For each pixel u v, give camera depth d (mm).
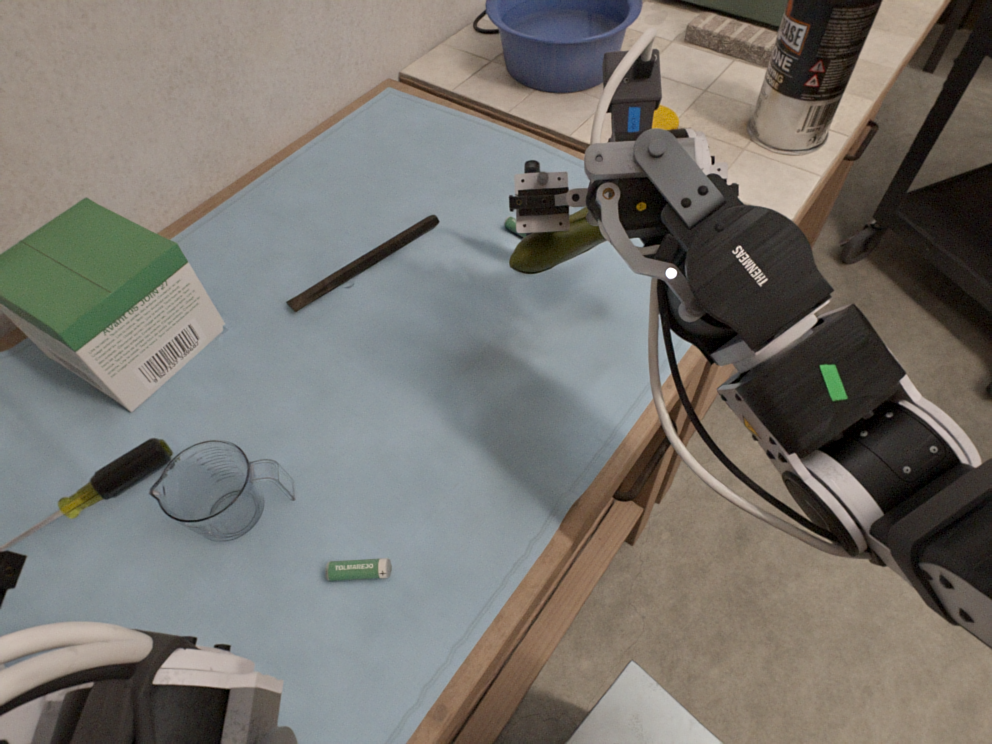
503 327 665
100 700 180
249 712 192
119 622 501
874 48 965
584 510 543
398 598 504
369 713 456
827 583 1339
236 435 599
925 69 2466
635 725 785
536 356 640
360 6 871
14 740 206
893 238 1938
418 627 490
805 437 341
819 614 1303
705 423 1579
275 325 678
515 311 677
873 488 337
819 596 1324
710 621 1303
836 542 359
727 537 1406
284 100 842
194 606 506
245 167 841
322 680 470
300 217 781
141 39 665
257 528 543
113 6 630
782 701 1212
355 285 709
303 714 457
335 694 464
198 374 643
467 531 534
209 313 649
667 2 1077
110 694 180
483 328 665
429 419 601
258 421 607
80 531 548
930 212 1717
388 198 796
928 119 1536
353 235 756
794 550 1383
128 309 566
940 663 1241
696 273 337
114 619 502
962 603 277
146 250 577
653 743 773
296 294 704
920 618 1291
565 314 672
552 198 502
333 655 480
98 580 521
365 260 712
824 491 344
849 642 1269
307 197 803
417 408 609
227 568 523
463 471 567
